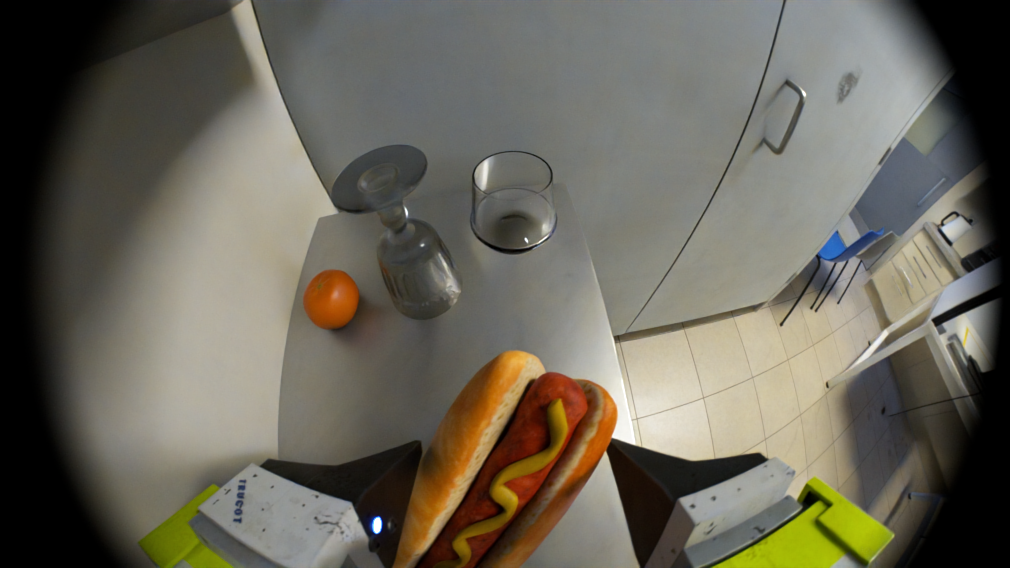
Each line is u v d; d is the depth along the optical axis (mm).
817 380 959
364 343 284
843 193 475
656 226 577
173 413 93
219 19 96
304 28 191
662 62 286
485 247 343
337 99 290
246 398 193
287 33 186
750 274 834
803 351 1070
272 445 208
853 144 315
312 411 242
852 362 942
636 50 276
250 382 206
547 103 345
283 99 262
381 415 245
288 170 302
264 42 182
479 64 291
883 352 517
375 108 316
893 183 806
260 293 248
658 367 1134
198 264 154
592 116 364
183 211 131
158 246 103
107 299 52
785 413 917
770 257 753
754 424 930
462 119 354
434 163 407
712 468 60
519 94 331
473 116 352
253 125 215
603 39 267
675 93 326
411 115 336
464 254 339
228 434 150
